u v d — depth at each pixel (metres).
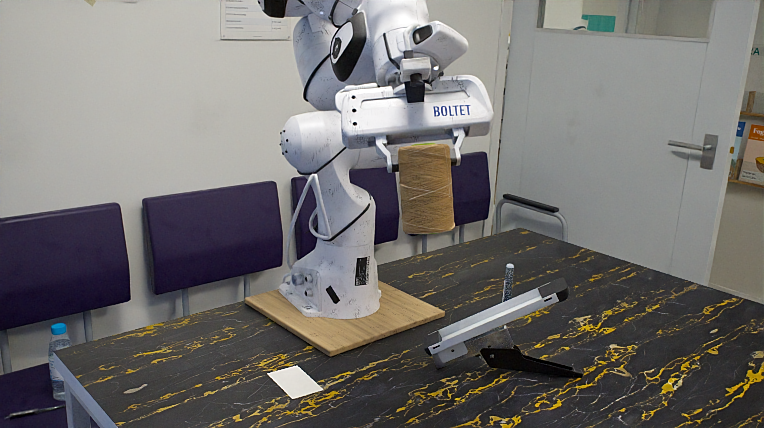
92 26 1.897
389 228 2.666
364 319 1.347
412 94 0.913
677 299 1.543
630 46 2.566
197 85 2.131
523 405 1.098
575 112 2.786
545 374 1.196
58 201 1.949
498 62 2.962
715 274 3.661
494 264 1.708
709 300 1.546
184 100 2.116
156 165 2.108
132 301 2.163
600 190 2.752
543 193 2.964
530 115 2.956
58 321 2.030
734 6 2.271
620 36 2.588
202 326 1.316
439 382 1.155
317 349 1.247
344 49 1.020
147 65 2.018
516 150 3.040
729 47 2.302
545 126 2.906
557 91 2.836
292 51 2.317
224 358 1.202
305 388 1.118
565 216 2.896
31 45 1.812
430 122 0.913
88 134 1.958
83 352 1.201
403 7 0.970
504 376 1.183
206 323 1.329
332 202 1.297
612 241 2.744
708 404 1.125
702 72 2.381
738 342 1.348
